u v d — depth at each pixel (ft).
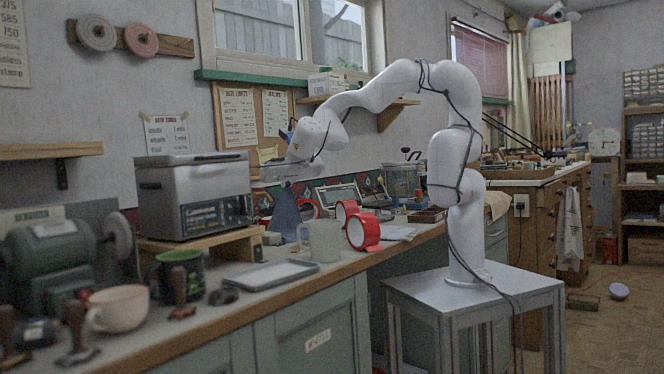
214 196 3.546
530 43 12.891
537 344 7.892
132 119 4.238
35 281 2.612
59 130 3.746
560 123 12.699
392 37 7.878
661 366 7.176
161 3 4.465
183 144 4.656
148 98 4.363
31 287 2.612
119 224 3.043
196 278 2.915
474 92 3.800
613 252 12.442
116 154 4.121
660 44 12.943
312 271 3.379
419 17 8.750
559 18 12.295
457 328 3.529
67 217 3.101
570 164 10.310
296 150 4.249
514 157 12.548
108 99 4.061
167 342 2.346
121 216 3.066
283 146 5.777
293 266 3.583
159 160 3.322
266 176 4.380
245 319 2.760
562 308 3.968
